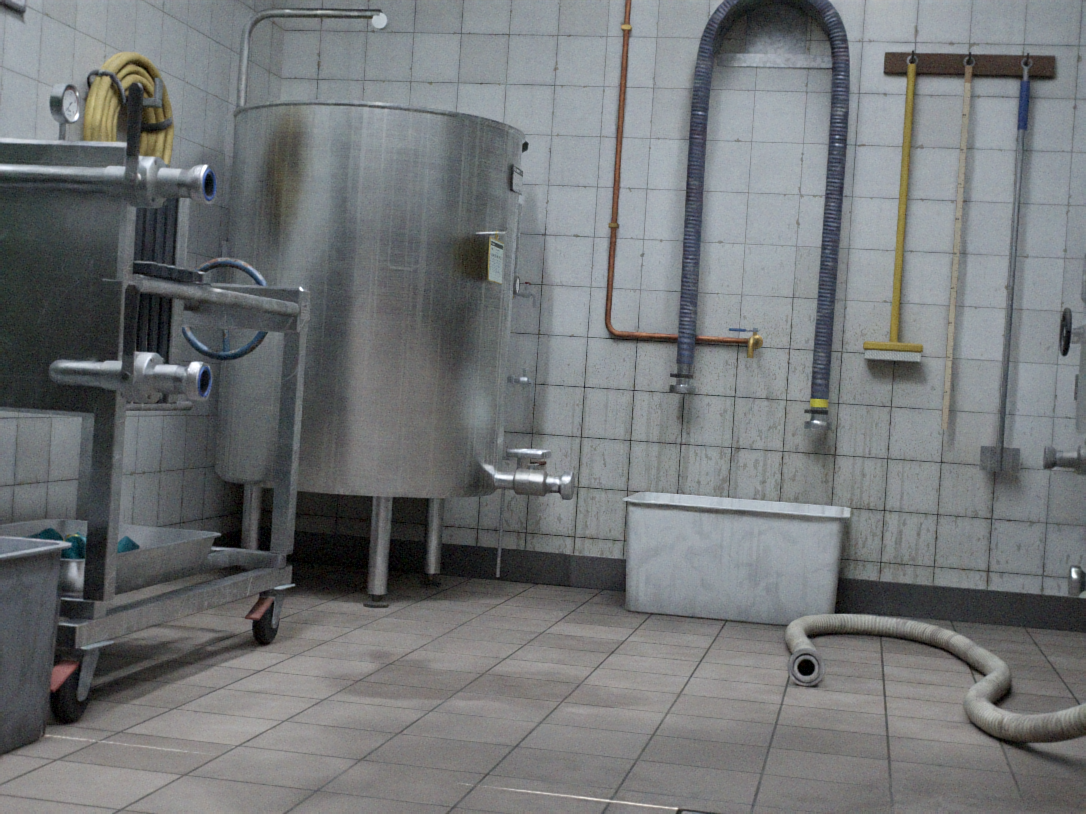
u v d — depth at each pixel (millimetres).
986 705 3048
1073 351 4571
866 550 4687
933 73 4634
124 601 3995
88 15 3807
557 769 2532
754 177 4752
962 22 4633
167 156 4091
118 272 2692
